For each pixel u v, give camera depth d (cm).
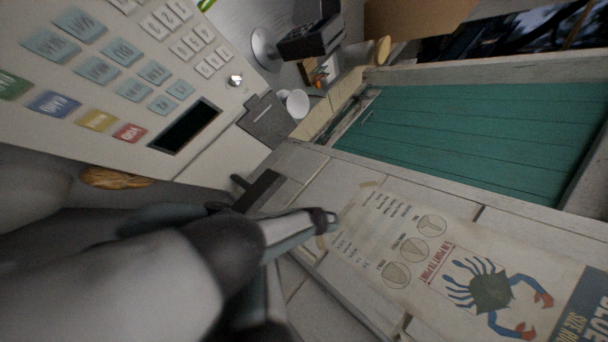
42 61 14.1
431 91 64.3
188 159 25.2
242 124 28.3
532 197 36.9
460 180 44.4
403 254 29.0
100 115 17.3
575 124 40.5
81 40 14.6
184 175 26.3
